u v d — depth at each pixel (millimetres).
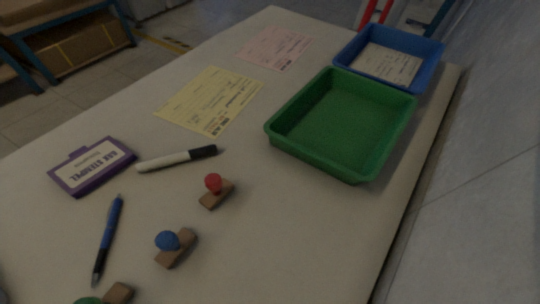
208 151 419
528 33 399
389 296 293
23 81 1640
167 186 393
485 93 411
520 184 208
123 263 324
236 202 383
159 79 546
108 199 375
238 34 674
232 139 456
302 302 308
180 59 594
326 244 352
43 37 1559
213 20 2247
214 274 322
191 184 397
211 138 455
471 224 235
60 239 338
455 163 351
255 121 486
